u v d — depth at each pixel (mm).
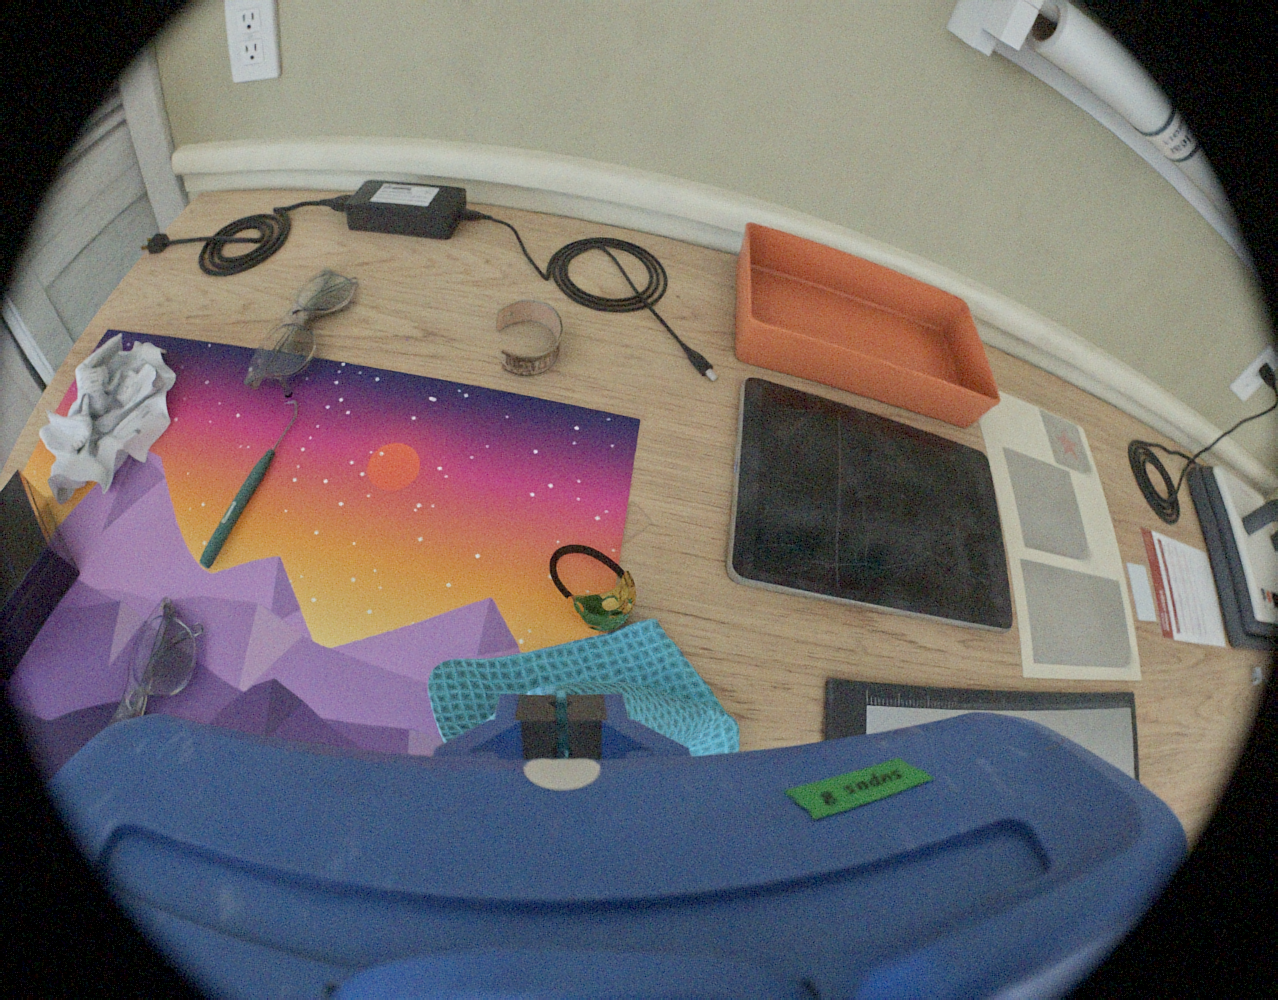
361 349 412
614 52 408
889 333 534
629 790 88
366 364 405
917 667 363
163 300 403
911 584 385
